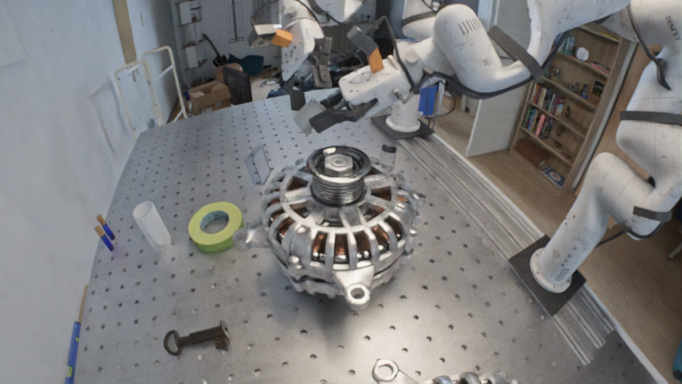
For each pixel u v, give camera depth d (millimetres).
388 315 493
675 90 189
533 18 271
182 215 679
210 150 925
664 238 1616
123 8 1575
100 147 1331
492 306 492
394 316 491
